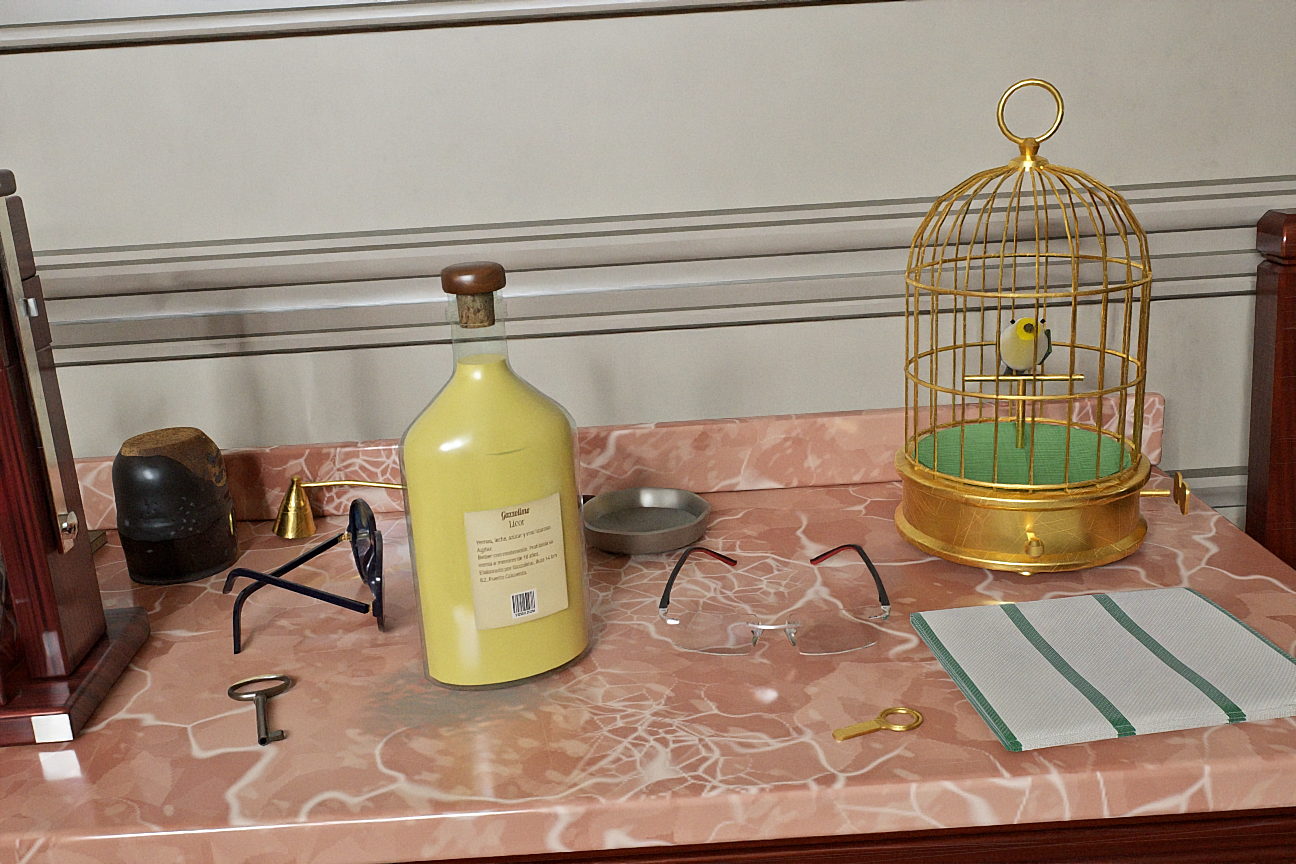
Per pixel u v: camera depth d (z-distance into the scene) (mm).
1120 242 1022
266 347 1037
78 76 983
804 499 999
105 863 613
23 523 693
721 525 955
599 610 820
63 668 719
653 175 1015
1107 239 1021
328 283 1017
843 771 622
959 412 1008
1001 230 1006
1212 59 998
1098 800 615
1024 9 984
